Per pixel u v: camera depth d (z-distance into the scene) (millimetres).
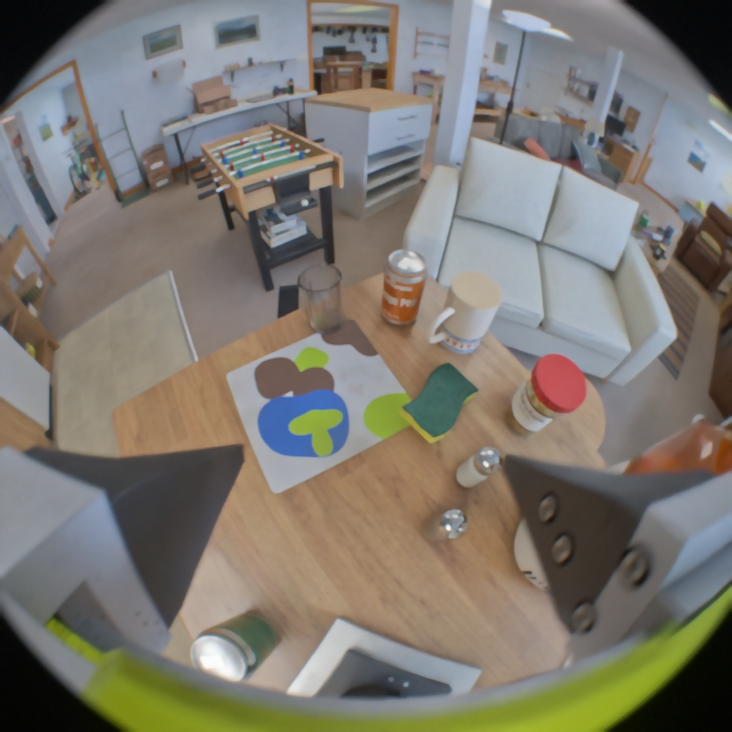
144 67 1819
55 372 1505
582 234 1314
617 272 1422
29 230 2017
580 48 2690
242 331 1708
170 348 1635
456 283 440
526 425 398
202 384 466
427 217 1253
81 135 3437
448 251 1464
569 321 1240
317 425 434
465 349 497
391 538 354
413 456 415
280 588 312
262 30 2216
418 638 279
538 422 378
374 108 1546
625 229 1228
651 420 1416
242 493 378
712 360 1705
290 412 444
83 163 3452
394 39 3037
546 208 1367
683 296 2160
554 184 1304
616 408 1470
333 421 438
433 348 514
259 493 380
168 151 2890
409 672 241
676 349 1740
